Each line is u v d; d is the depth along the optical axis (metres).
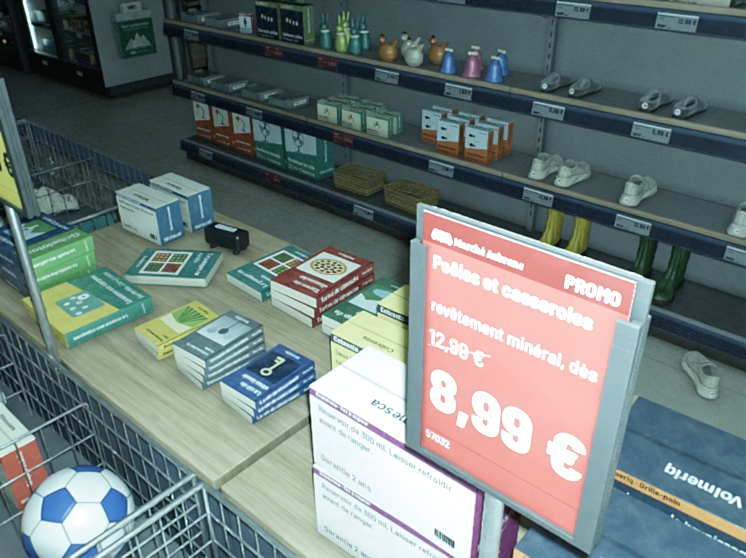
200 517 1.302
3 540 1.539
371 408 1.029
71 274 1.938
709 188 3.025
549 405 0.659
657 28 2.632
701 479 1.050
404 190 4.116
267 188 4.612
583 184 3.192
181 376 1.615
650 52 2.971
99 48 6.217
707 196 3.044
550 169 3.295
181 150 5.271
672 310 3.028
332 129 3.945
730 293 3.141
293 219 4.207
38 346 1.646
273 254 2.062
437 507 0.975
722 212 2.919
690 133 2.645
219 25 4.410
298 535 1.225
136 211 2.191
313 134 4.055
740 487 1.036
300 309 1.788
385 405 1.035
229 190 4.600
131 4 6.235
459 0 3.156
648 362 2.958
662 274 3.297
